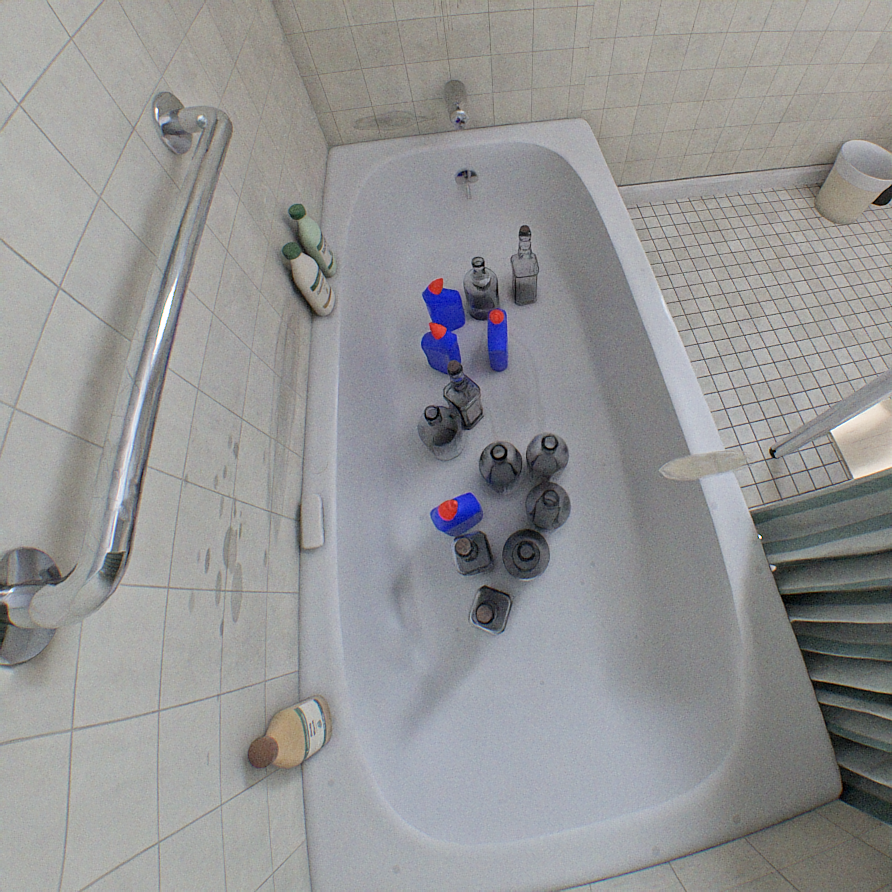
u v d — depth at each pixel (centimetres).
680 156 155.5
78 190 37.4
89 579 25.3
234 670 47.1
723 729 60.7
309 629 64.8
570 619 88.5
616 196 116.7
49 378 31.9
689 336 139.9
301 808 51.2
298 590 67.4
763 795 53.5
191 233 42.2
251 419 63.7
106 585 25.9
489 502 101.3
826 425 96.8
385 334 120.1
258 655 52.6
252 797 42.7
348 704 59.8
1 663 22.2
